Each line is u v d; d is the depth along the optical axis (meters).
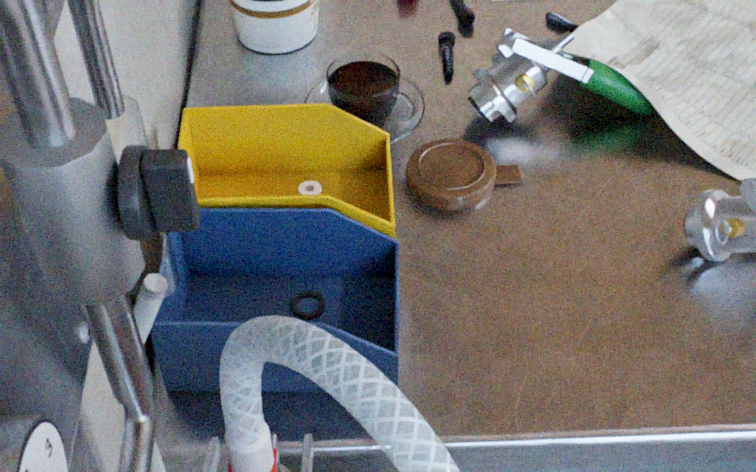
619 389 0.715
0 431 0.337
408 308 0.766
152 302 0.512
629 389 0.715
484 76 0.876
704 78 0.948
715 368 0.727
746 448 0.702
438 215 0.832
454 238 0.815
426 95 0.937
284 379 0.705
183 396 0.715
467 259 0.799
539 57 0.862
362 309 0.761
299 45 0.982
